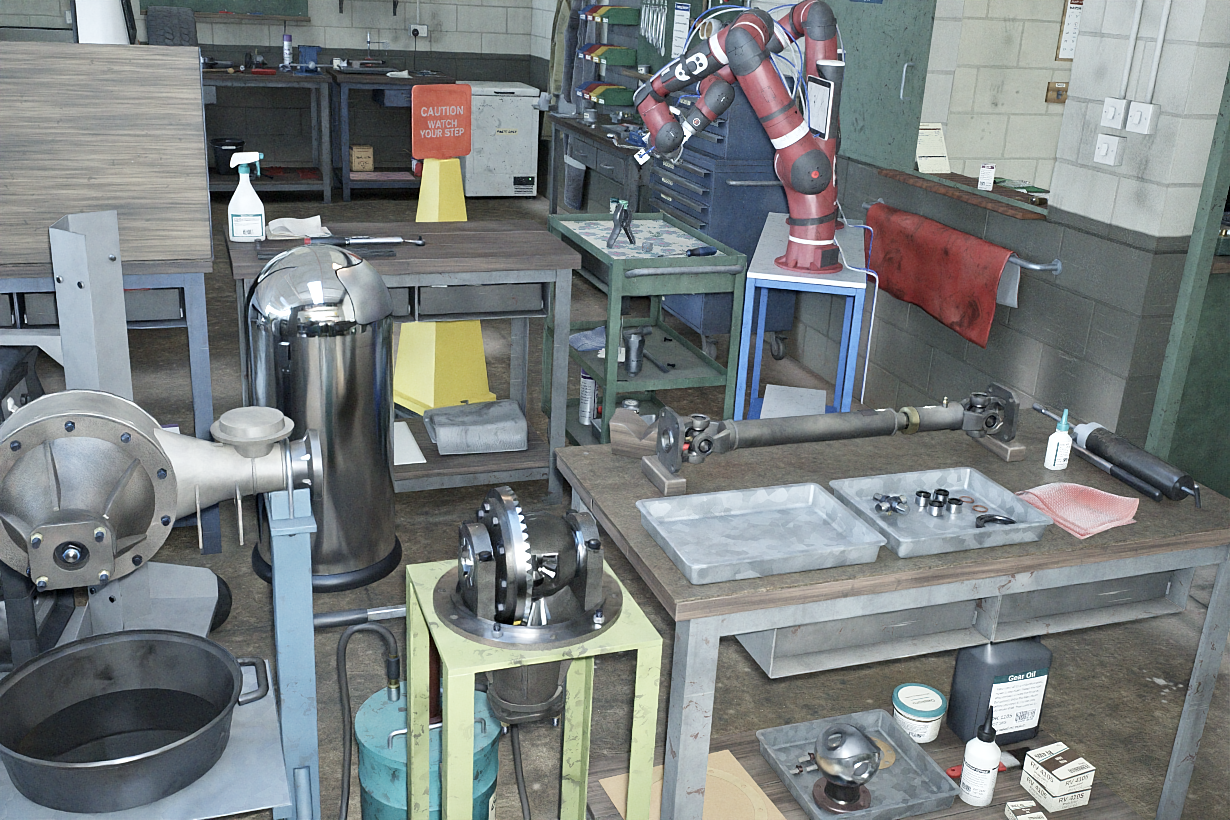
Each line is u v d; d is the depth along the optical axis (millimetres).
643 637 1651
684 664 1795
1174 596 2239
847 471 2229
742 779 2449
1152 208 3572
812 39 3864
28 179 3064
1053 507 2101
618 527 1950
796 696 3032
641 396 4623
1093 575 2027
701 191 5322
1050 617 2165
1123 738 2938
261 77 8254
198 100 3138
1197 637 3428
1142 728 2983
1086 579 2025
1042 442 2431
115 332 2728
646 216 4376
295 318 3138
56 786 1836
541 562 1720
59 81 3013
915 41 4599
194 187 3208
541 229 4092
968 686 2578
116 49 3033
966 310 4262
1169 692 3145
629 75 7166
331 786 2605
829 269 3605
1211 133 3501
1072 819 2389
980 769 2380
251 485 1886
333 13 8927
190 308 3312
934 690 2653
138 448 1769
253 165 9096
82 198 3123
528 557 1601
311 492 1919
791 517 2016
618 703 2960
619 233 3895
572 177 8394
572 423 4358
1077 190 3863
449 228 4025
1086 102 3803
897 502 2021
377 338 3261
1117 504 2106
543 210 8929
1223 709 3083
